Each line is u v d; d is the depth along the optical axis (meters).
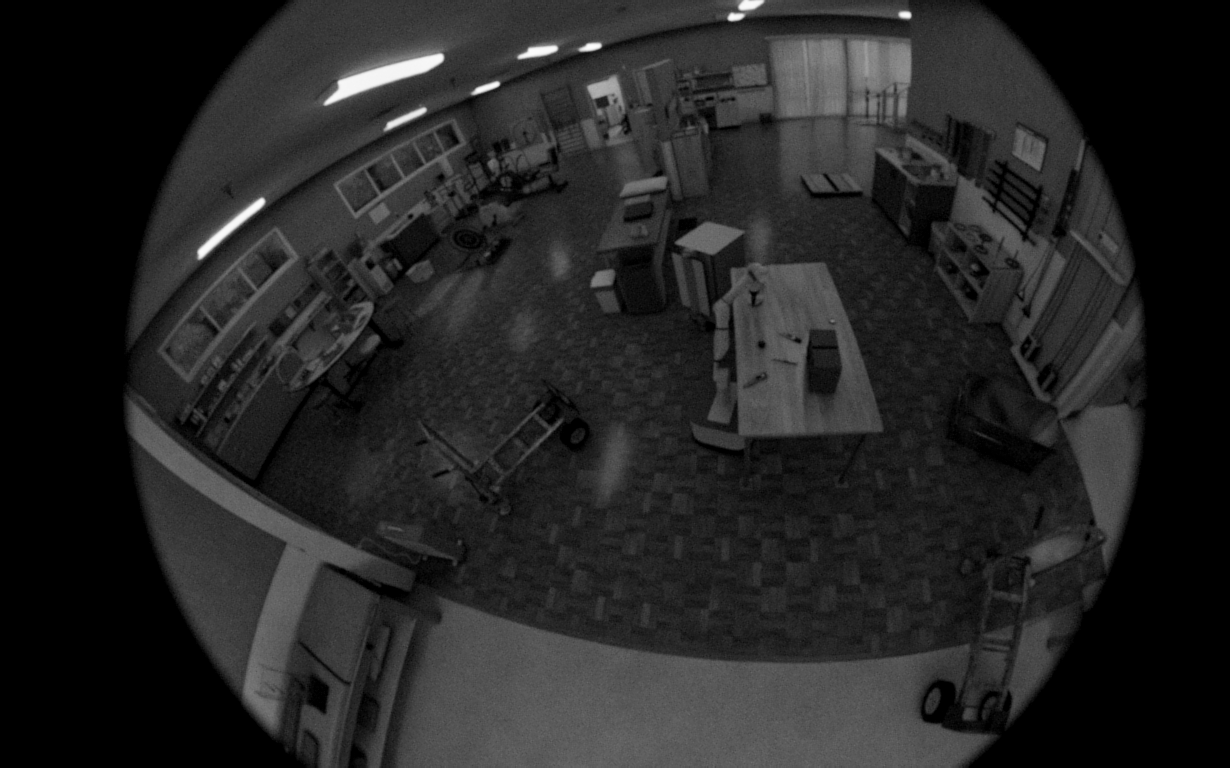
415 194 7.588
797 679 1.437
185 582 0.814
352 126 3.001
